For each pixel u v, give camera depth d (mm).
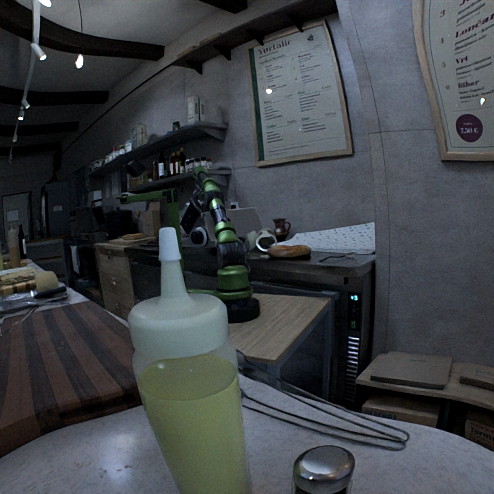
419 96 1041
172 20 2425
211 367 198
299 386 1525
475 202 968
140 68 3415
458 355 1069
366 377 1158
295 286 1518
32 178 6674
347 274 1251
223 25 2376
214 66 2536
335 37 1723
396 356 1230
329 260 1405
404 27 988
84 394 303
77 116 4885
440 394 898
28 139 5197
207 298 188
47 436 257
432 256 1143
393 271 1278
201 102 2439
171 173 2708
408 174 1167
